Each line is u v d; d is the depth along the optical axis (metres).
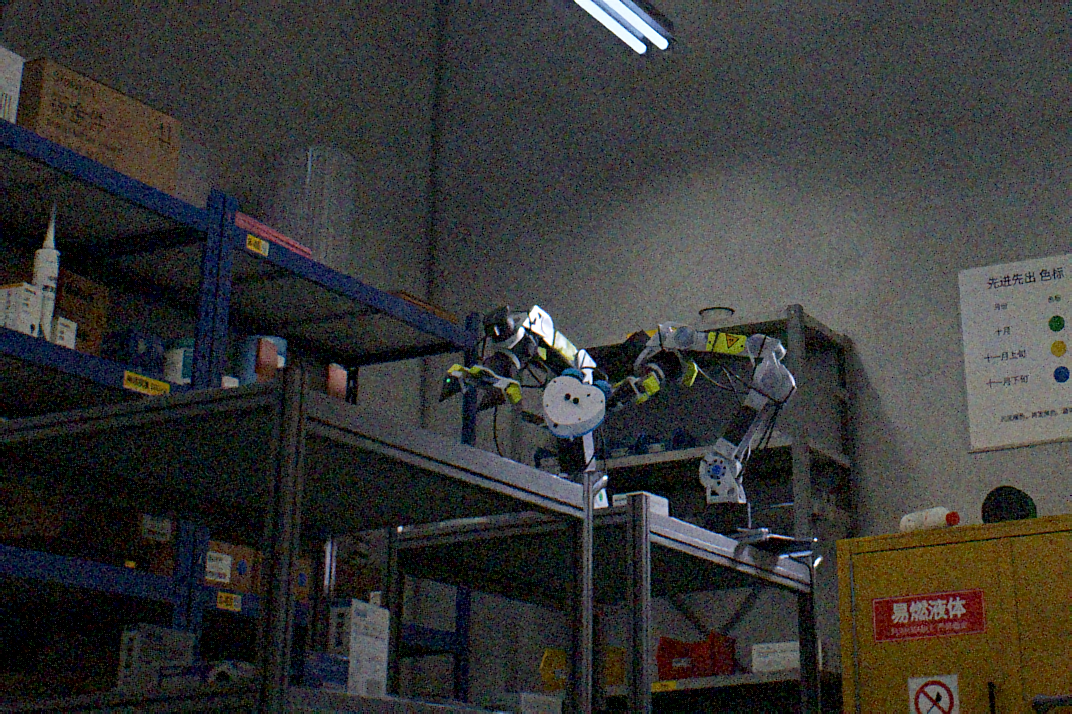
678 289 6.025
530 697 2.833
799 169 6.032
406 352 5.728
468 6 6.727
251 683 2.261
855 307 5.792
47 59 4.295
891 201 5.880
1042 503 5.374
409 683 5.831
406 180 6.349
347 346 5.683
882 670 4.883
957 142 5.876
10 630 4.375
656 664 5.595
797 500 5.194
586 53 6.479
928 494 5.498
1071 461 5.389
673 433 5.441
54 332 4.269
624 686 5.175
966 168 5.833
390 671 3.287
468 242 6.364
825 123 6.060
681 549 3.348
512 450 5.553
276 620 2.280
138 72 5.178
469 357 5.667
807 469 5.240
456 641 5.272
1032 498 5.389
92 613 4.375
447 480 2.717
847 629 4.953
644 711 3.107
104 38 5.075
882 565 4.984
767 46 6.240
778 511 5.637
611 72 6.415
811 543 3.710
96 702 2.325
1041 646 4.766
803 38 6.203
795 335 5.376
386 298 5.263
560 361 3.973
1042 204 5.704
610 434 5.921
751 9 6.314
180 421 2.457
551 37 6.554
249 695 2.256
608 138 6.322
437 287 6.341
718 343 3.866
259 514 3.028
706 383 5.871
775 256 5.949
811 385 5.748
